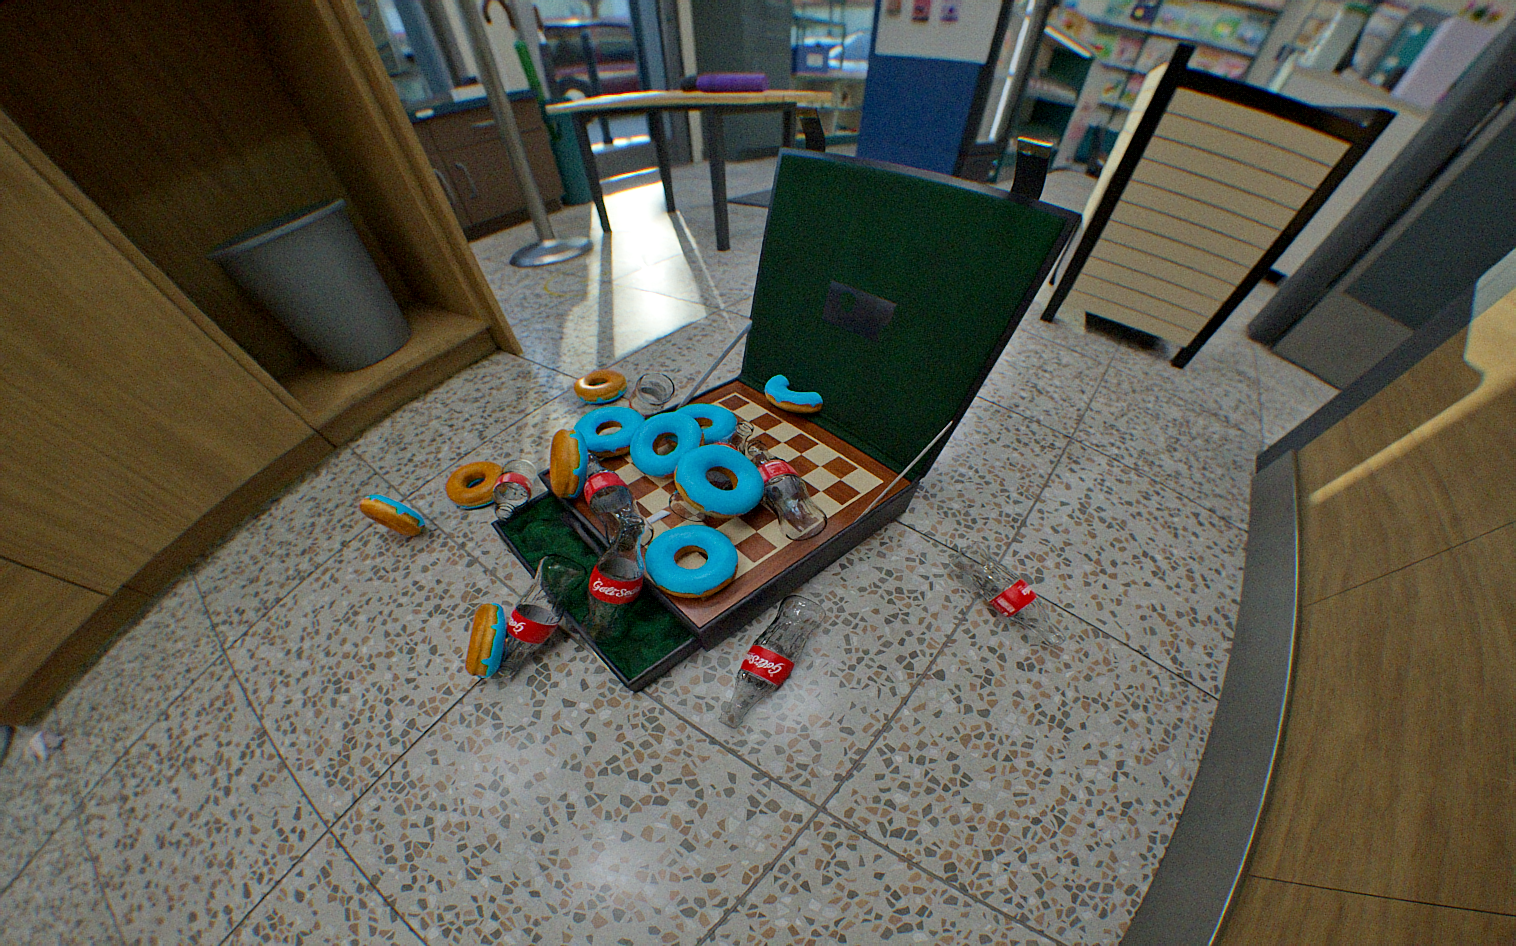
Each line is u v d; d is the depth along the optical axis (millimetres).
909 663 491
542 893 366
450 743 439
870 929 354
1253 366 901
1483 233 420
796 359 553
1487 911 113
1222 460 683
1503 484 216
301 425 579
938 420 468
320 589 538
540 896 364
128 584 486
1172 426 726
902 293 399
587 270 1056
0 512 281
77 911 279
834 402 556
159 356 361
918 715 461
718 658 495
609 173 1732
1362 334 753
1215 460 682
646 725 456
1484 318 262
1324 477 476
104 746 396
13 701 372
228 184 414
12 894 267
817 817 410
